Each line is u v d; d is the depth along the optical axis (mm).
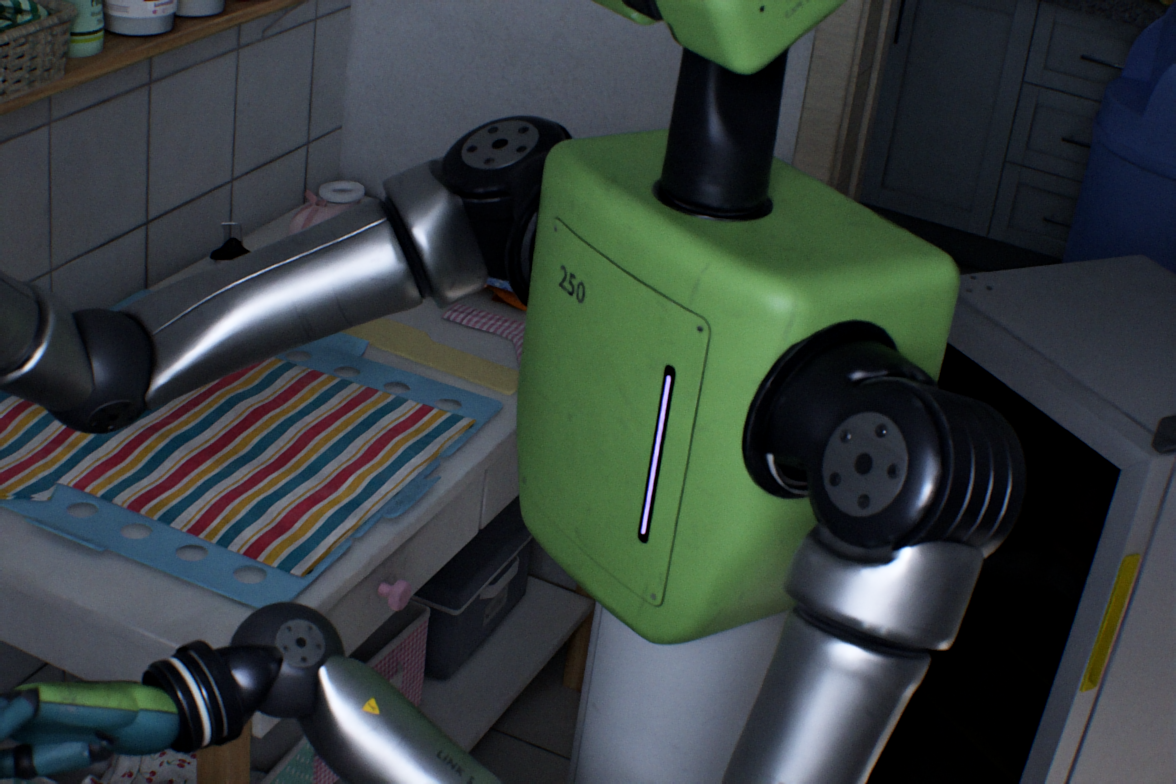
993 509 1002
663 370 1118
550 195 1209
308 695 1056
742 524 1115
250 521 1831
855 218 1151
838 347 1055
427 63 2617
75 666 1777
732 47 991
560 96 2541
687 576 1153
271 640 1051
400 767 1049
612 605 1218
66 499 1833
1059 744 2122
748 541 1122
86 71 1867
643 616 1194
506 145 1318
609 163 1189
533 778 2617
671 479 1137
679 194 1126
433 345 2257
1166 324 2269
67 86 1845
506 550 2536
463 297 1346
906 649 1012
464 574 2452
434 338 2286
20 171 2040
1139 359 2157
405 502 1899
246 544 1794
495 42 2553
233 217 2517
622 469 1174
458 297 1339
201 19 2062
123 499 1841
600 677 1331
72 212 2160
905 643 994
